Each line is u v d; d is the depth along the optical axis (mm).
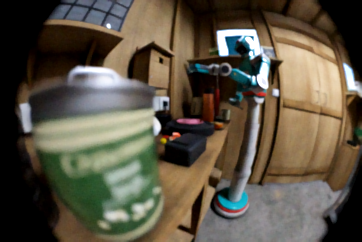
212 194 807
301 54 538
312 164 619
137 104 60
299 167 752
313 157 618
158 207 84
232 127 1175
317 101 546
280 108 837
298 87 691
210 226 595
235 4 678
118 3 126
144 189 65
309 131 666
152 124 85
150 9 420
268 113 947
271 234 303
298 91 701
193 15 1020
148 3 374
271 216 504
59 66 116
